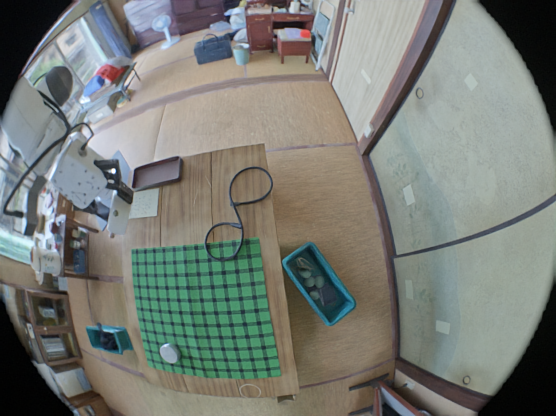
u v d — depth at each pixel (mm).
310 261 1264
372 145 1375
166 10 1770
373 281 1220
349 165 1484
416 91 749
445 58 440
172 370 465
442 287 703
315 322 1148
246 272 586
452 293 618
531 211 186
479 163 468
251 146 718
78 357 770
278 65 1889
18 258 507
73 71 1195
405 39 595
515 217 274
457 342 480
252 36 1707
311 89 1750
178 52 2138
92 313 1071
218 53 1817
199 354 492
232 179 670
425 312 814
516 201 279
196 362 485
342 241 1311
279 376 478
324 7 1232
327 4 1149
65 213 1187
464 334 452
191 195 662
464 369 336
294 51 1726
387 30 685
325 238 1319
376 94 1090
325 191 1419
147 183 675
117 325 1072
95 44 1367
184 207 649
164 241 613
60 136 118
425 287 850
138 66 2133
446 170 692
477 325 386
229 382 466
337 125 1606
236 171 687
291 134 1569
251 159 701
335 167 1477
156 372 454
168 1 1588
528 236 198
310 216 1365
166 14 1859
